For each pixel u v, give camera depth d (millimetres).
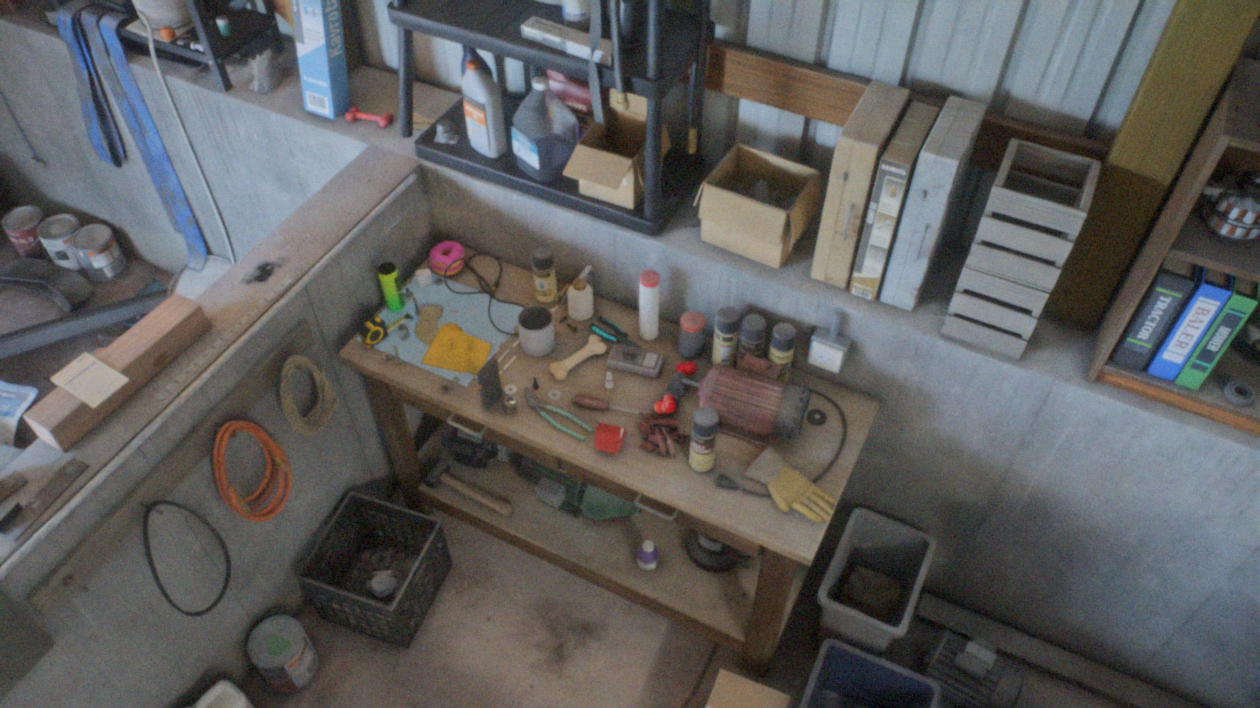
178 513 2488
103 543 2256
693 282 2720
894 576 3129
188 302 2413
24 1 3577
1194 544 2505
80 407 2205
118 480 2257
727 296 2694
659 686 3030
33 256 4295
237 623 2902
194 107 3292
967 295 2324
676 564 3088
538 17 2528
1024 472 2619
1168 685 2959
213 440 2482
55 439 2178
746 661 3013
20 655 2160
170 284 3915
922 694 2805
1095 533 2651
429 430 3590
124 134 3638
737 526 2419
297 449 2869
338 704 2995
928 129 2288
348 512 3185
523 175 2798
